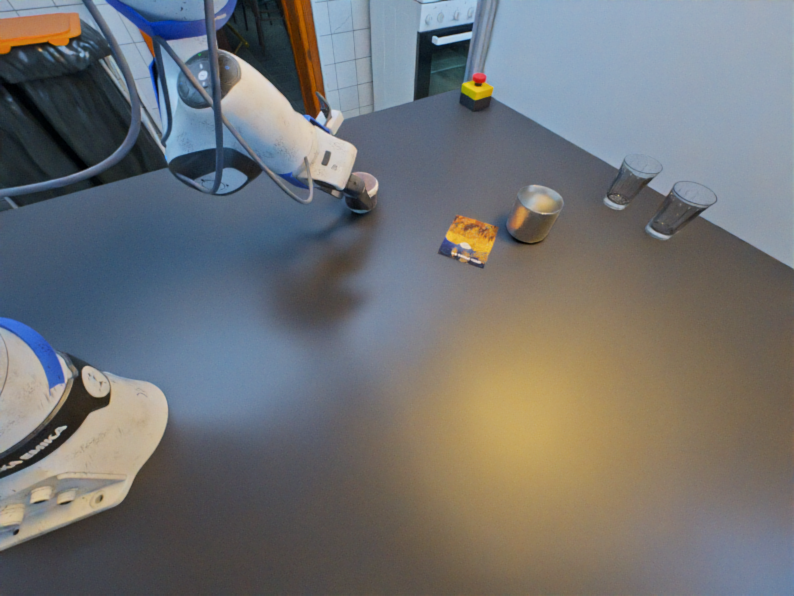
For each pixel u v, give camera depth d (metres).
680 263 0.604
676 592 0.332
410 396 0.446
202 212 0.663
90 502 0.361
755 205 0.608
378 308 0.531
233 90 0.318
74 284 0.549
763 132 0.560
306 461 0.396
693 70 0.601
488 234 0.640
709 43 0.569
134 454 0.378
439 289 0.557
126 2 0.213
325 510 0.367
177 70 0.380
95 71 1.404
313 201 0.691
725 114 0.590
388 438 0.413
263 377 0.458
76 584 0.327
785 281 0.583
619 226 0.662
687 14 0.577
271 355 0.478
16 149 1.459
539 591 0.330
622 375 0.470
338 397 0.443
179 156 0.371
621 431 0.424
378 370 0.467
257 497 0.373
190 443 0.406
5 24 1.318
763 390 0.461
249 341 0.491
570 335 0.508
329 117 0.473
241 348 0.484
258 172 0.413
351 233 0.635
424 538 0.354
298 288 0.553
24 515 0.348
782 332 0.519
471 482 0.386
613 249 0.623
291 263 0.586
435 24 1.750
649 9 0.616
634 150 0.739
